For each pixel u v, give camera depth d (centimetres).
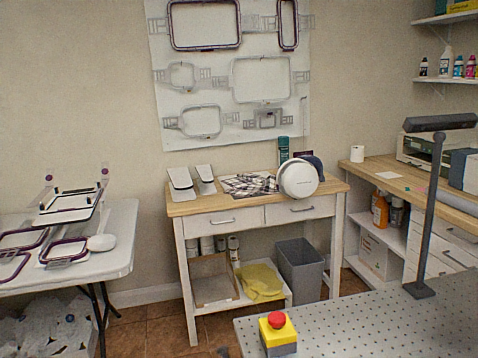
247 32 175.8
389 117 211.9
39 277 116.2
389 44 197.2
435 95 213.0
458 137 171.1
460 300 83.7
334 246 177.7
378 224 199.7
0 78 160.1
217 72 178.8
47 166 177.2
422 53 203.5
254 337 77.6
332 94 199.1
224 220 159.2
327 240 230.1
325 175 183.4
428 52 204.2
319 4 181.8
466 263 128.5
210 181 159.4
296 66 186.8
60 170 179.2
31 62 161.0
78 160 179.7
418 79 199.7
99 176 184.6
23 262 125.2
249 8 172.4
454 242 133.3
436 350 69.7
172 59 172.1
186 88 174.7
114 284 206.1
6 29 154.6
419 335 74.1
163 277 211.8
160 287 212.5
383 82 203.8
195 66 173.1
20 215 173.5
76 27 160.7
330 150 209.9
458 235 127.1
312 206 165.6
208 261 198.7
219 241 200.8
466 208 125.0
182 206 154.7
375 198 213.5
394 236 190.1
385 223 197.7
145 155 186.6
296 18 174.7
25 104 166.0
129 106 177.0
